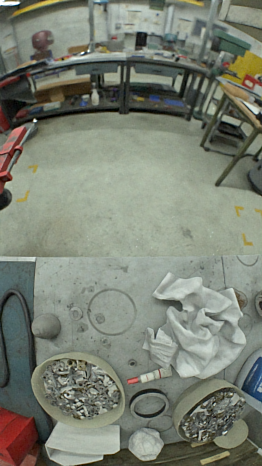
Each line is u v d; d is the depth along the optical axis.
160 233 1.334
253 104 0.857
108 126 1.725
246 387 0.218
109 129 1.704
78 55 1.027
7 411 0.201
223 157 1.678
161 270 0.337
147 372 0.276
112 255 1.266
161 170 1.528
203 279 0.335
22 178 1.453
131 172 1.500
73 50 1.069
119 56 0.970
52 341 0.285
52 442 0.145
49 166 1.501
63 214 1.346
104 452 0.142
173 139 1.699
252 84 1.714
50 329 0.257
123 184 1.454
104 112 1.840
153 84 1.968
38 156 1.548
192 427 0.174
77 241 1.284
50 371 0.237
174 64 1.024
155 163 1.552
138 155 1.576
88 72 1.151
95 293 0.318
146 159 1.563
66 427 0.202
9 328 0.281
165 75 1.210
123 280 0.328
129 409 0.247
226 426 0.168
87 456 0.140
